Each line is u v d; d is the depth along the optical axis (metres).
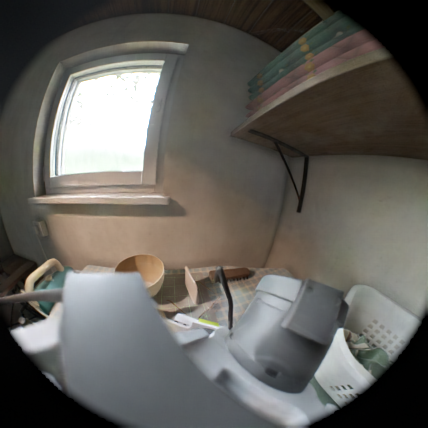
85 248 0.361
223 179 0.479
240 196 0.523
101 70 0.194
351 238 0.252
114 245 0.410
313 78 0.080
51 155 0.227
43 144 0.182
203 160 0.434
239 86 0.370
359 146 0.166
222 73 0.330
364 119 0.080
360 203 0.225
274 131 0.303
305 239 0.464
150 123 0.339
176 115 0.353
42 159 0.203
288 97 0.142
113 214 0.381
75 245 0.338
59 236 0.294
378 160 0.140
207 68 0.307
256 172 0.514
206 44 0.245
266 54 0.317
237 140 0.448
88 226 0.350
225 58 0.299
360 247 0.213
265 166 0.520
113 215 0.382
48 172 0.237
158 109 0.356
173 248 0.497
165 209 0.443
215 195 0.487
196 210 0.481
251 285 0.432
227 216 0.531
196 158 0.425
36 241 0.220
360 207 0.225
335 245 0.314
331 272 0.306
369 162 0.174
